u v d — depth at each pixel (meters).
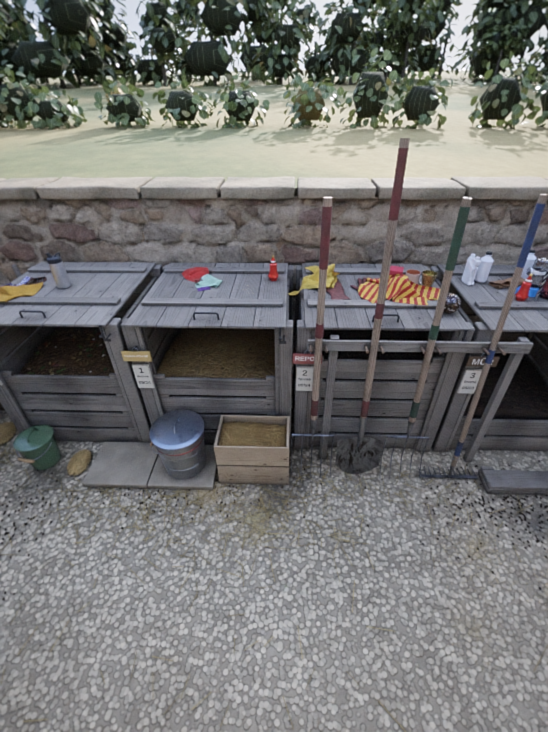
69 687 1.395
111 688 1.392
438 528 1.901
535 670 1.427
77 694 1.378
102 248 2.488
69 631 1.543
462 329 1.726
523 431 2.195
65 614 1.595
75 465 2.188
